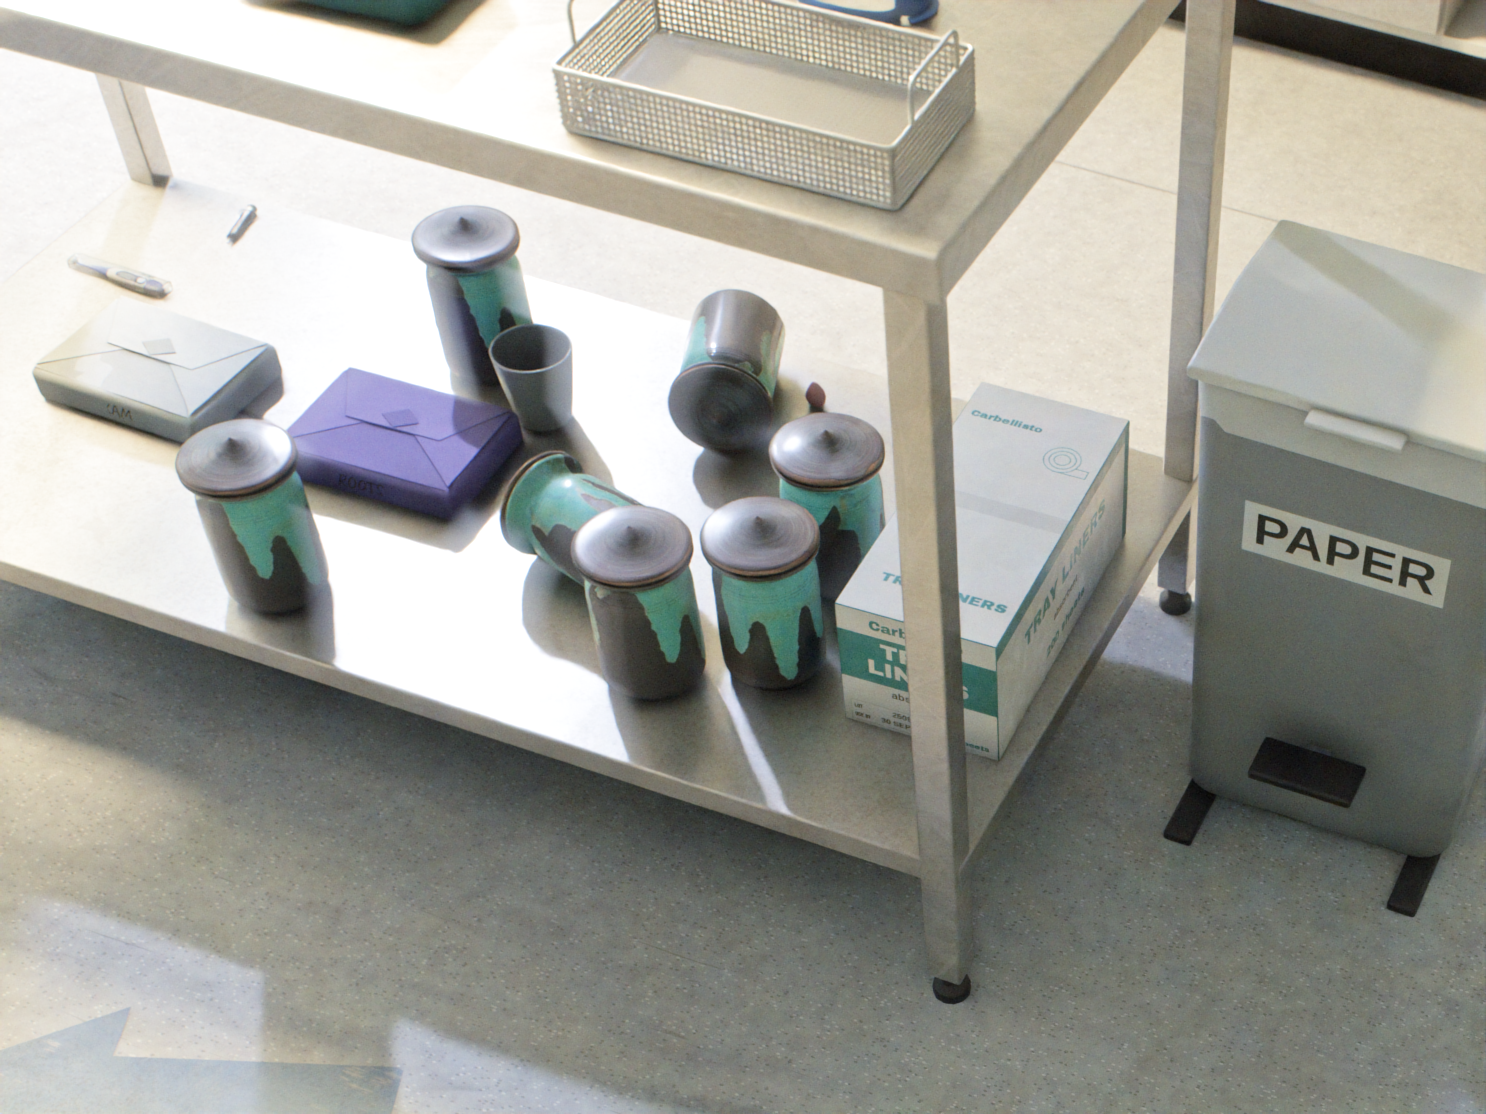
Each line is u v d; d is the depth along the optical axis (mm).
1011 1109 2175
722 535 2089
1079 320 2932
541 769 2389
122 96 2537
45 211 2910
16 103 3054
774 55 1662
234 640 2201
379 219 2950
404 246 2594
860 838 2104
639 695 2167
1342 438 1990
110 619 2472
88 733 2369
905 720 2170
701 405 2357
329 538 2290
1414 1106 2216
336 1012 2179
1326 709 2265
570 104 1604
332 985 2198
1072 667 2261
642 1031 2195
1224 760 2376
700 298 2898
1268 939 2328
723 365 2336
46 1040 2131
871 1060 2196
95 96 3076
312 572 2202
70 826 2292
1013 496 2183
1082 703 2511
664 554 2069
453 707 2163
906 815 2124
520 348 2391
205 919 2234
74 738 2364
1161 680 2543
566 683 2193
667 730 2166
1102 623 2303
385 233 2933
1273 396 1975
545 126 1585
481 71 1621
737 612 2118
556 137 1577
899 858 2104
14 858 2261
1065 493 2192
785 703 2199
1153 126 3223
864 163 1581
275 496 2124
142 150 2593
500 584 2268
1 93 3066
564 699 2180
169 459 2344
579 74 1541
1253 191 3143
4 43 1658
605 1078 2158
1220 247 3055
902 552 1785
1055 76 1674
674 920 2281
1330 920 2350
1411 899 2360
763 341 2400
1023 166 1617
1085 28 1719
